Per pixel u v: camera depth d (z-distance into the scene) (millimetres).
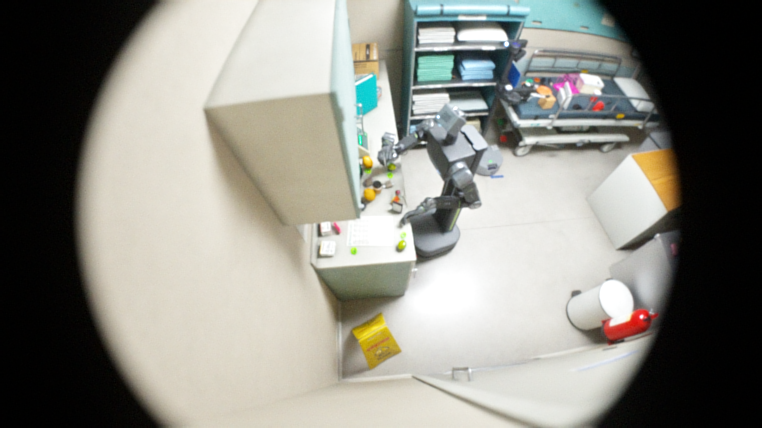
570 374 650
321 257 1629
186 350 485
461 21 2154
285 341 1033
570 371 715
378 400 787
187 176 548
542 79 2667
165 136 482
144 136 426
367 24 2398
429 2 1940
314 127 698
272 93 620
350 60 1295
